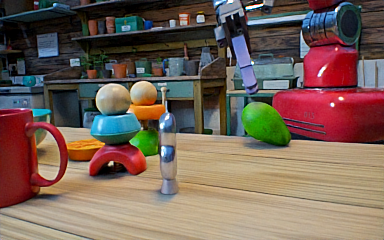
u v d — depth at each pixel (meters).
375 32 2.216
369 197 0.307
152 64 3.009
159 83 2.329
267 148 0.522
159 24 2.957
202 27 2.615
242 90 2.187
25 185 0.324
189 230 0.253
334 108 0.716
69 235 0.251
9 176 0.309
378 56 2.227
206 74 2.259
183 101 2.955
